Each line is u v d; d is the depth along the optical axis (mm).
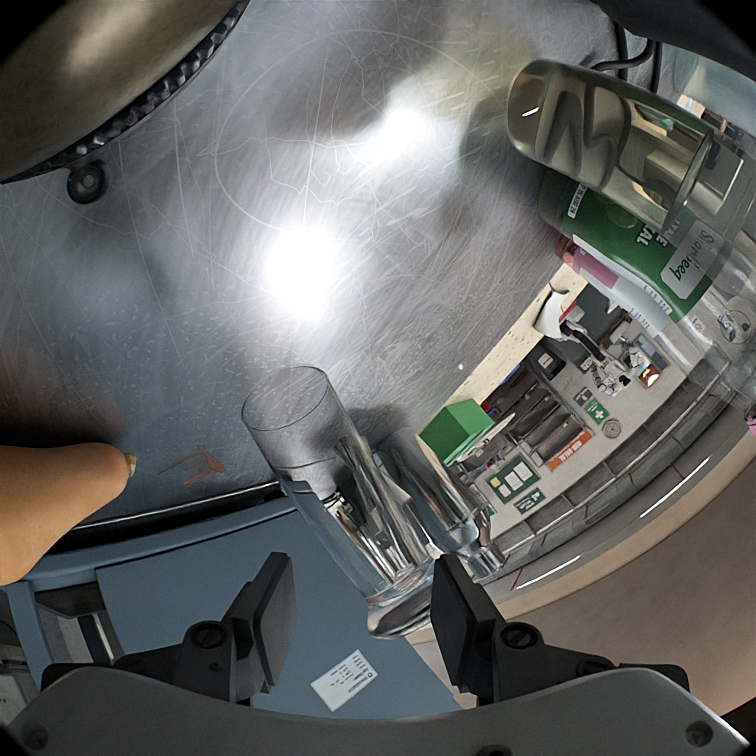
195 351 118
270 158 76
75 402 86
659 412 3197
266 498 292
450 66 70
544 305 429
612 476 3696
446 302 215
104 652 155
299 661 169
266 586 67
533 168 143
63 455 81
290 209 96
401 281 168
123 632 109
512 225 183
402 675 194
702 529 1367
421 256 160
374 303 170
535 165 142
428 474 343
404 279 168
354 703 156
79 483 83
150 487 162
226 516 233
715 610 670
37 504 60
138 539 168
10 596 55
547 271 282
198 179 67
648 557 1798
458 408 525
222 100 50
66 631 413
